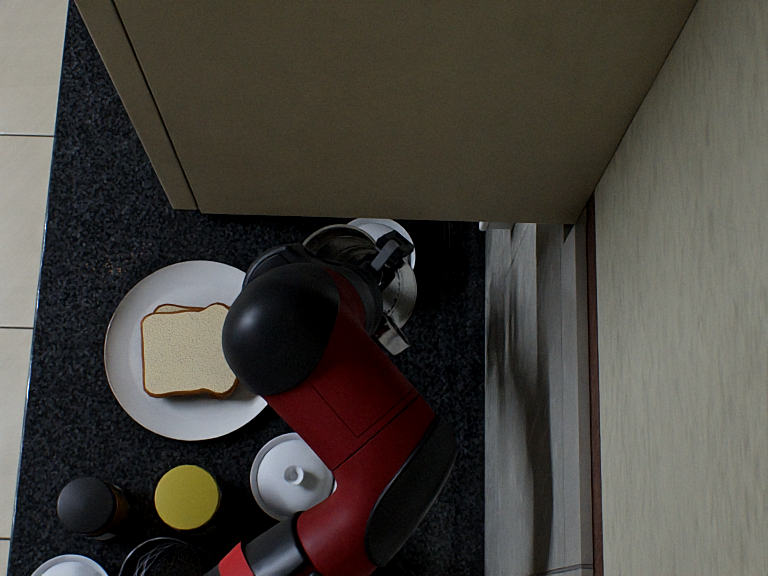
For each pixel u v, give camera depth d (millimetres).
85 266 1389
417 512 804
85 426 1339
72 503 1223
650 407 585
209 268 1378
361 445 788
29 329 2250
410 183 748
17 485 1320
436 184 749
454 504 1321
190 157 715
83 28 1472
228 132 676
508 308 1143
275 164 723
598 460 713
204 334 1337
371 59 582
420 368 1362
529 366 979
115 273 1387
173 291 1377
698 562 493
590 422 743
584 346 755
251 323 787
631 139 647
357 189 762
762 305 421
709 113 496
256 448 1334
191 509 1210
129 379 1347
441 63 584
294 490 1265
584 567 718
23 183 2328
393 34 556
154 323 1340
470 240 1404
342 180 747
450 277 1391
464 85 607
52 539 1305
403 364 1363
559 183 741
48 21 2423
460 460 1334
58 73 2392
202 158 716
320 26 550
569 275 792
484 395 1354
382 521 792
